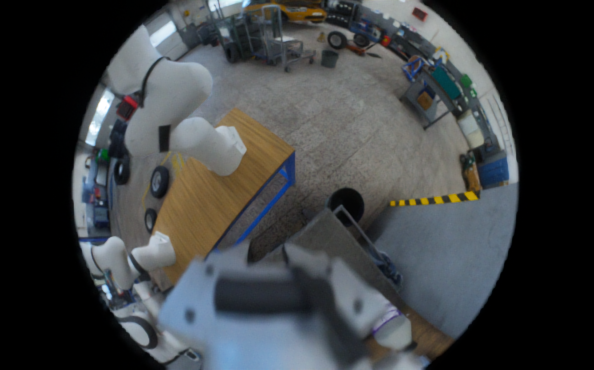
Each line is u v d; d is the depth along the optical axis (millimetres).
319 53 1579
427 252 366
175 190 447
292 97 1358
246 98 1368
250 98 1366
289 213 1158
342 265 82
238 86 1417
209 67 1596
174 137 190
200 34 1373
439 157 1266
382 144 1267
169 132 158
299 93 1370
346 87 1405
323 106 1336
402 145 1272
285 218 1152
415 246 476
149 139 127
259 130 483
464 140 1415
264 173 456
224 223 429
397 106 1384
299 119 1304
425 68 597
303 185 1196
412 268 382
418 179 1205
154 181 1123
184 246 408
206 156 306
